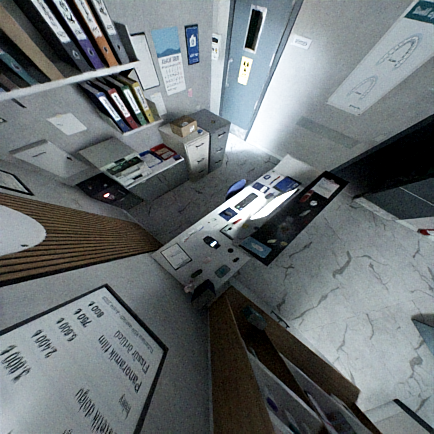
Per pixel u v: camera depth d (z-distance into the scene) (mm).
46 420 237
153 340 506
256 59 1715
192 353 583
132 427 293
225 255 1233
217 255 1230
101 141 1268
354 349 1558
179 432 341
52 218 736
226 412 385
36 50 600
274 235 985
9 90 645
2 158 951
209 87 1518
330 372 900
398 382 1461
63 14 575
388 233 2191
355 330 1633
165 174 1749
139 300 648
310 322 1643
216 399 432
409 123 1382
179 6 894
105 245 861
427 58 1064
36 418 232
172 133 1480
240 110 2416
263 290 1761
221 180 2463
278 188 1520
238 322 986
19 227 534
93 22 634
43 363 288
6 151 935
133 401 329
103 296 528
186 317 779
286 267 1893
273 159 2749
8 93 644
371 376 1470
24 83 675
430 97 1197
